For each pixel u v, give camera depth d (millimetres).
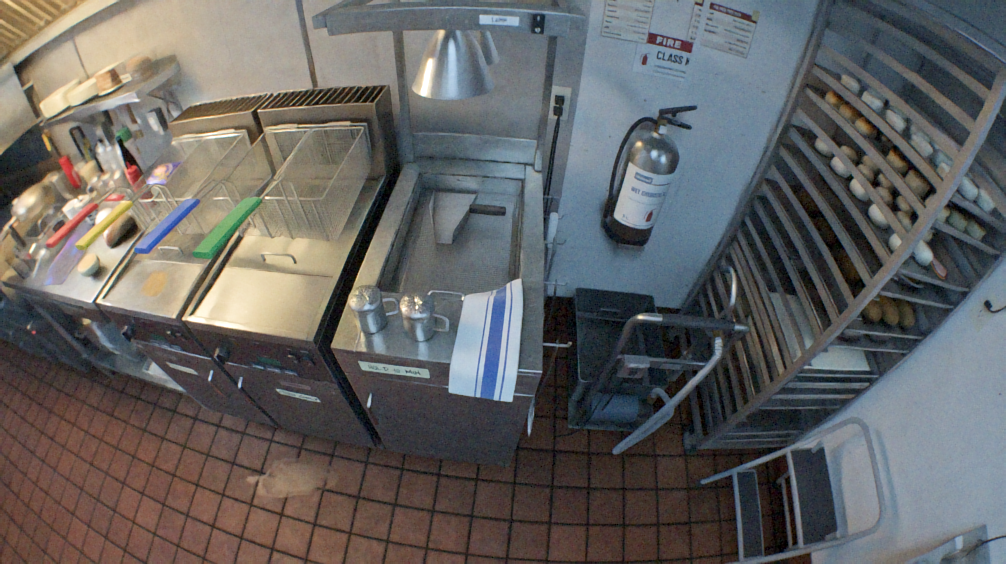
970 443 445
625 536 1316
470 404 954
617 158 1149
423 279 1104
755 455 1464
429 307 784
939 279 550
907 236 488
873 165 816
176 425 1594
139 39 1017
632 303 1772
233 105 1117
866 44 522
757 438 1310
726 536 1255
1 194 1418
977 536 295
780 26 772
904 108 456
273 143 1117
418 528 1372
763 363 1075
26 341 1458
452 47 617
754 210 1309
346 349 828
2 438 1366
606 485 1456
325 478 1491
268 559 1256
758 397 1034
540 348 824
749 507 1125
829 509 868
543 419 1654
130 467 1429
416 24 541
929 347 685
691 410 1639
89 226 1165
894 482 720
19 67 987
